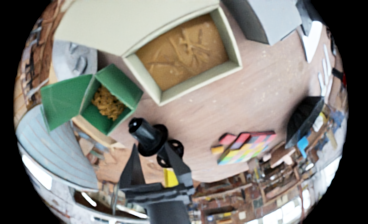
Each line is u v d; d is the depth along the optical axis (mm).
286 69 128
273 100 175
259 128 232
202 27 89
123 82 127
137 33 64
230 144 265
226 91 162
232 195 2730
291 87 152
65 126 578
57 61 81
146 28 63
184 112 186
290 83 146
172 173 1586
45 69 554
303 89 153
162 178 2937
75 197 1875
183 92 109
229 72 95
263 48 113
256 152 293
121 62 126
